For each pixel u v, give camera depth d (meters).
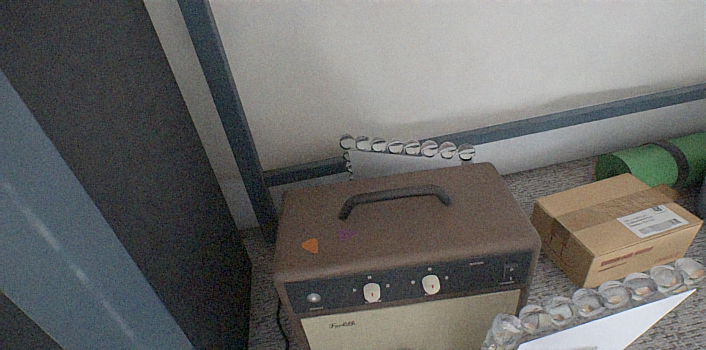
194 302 0.492
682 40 0.876
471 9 0.753
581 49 0.845
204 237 0.579
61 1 0.339
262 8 0.688
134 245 0.376
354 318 0.487
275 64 0.749
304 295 0.454
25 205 0.165
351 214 0.506
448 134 0.839
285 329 0.712
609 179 0.789
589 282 0.687
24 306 0.195
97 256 0.205
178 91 0.595
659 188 0.746
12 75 0.265
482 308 0.494
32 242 0.174
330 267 0.440
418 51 0.783
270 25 0.706
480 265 0.444
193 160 0.600
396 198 0.483
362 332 0.507
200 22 0.601
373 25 0.738
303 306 0.467
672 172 0.811
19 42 0.278
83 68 0.351
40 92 0.289
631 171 0.803
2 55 0.260
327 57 0.758
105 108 0.375
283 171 0.802
